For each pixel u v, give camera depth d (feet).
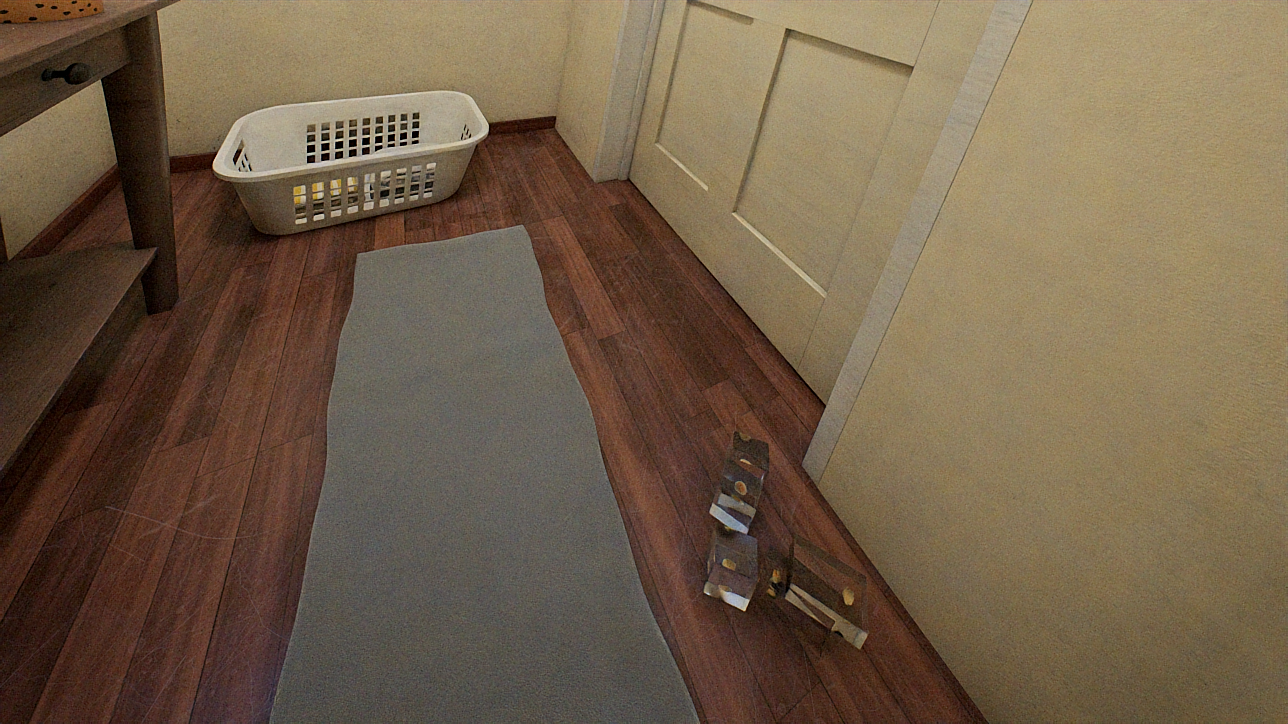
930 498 1.694
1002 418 1.507
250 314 2.713
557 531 1.870
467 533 1.836
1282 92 1.056
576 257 3.450
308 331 2.643
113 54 2.049
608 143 4.392
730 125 3.266
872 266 2.284
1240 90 1.108
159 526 1.778
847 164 2.476
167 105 3.830
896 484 1.805
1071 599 1.345
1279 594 1.038
